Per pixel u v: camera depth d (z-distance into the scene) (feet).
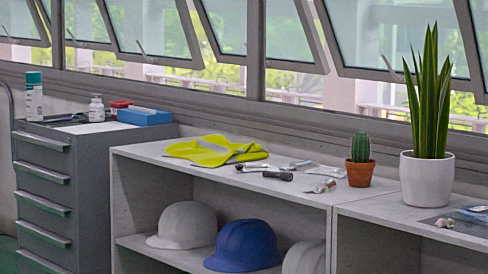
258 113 11.165
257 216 10.980
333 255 8.362
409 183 8.234
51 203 11.738
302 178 9.431
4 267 14.593
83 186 11.325
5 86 15.884
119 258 11.318
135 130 11.712
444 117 8.331
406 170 8.240
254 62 11.210
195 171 9.828
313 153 10.350
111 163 11.095
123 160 11.179
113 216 11.187
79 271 11.441
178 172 11.734
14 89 15.776
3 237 16.277
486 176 8.587
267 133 10.880
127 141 11.655
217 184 11.508
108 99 13.472
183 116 12.112
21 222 12.377
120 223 11.264
